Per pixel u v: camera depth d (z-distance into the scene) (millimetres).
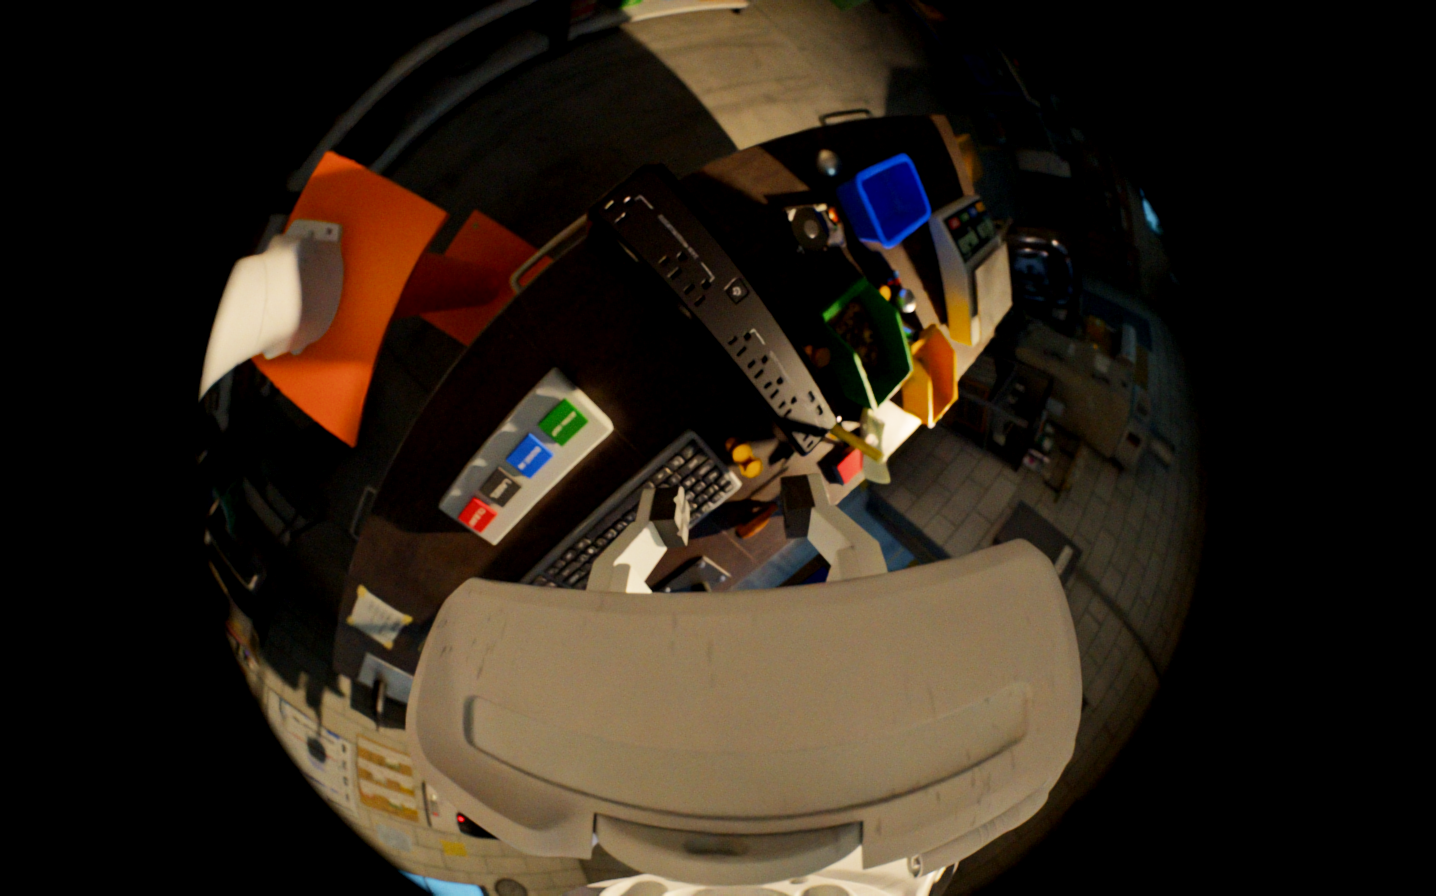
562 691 54
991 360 1663
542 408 305
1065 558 946
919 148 280
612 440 387
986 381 1619
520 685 55
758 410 327
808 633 58
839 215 323
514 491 329
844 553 78
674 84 592
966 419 1980
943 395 556
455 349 880
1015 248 781
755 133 816
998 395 1485
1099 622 579
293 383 139
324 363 168
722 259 203
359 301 169
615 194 153
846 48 465
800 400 297
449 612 70
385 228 144
